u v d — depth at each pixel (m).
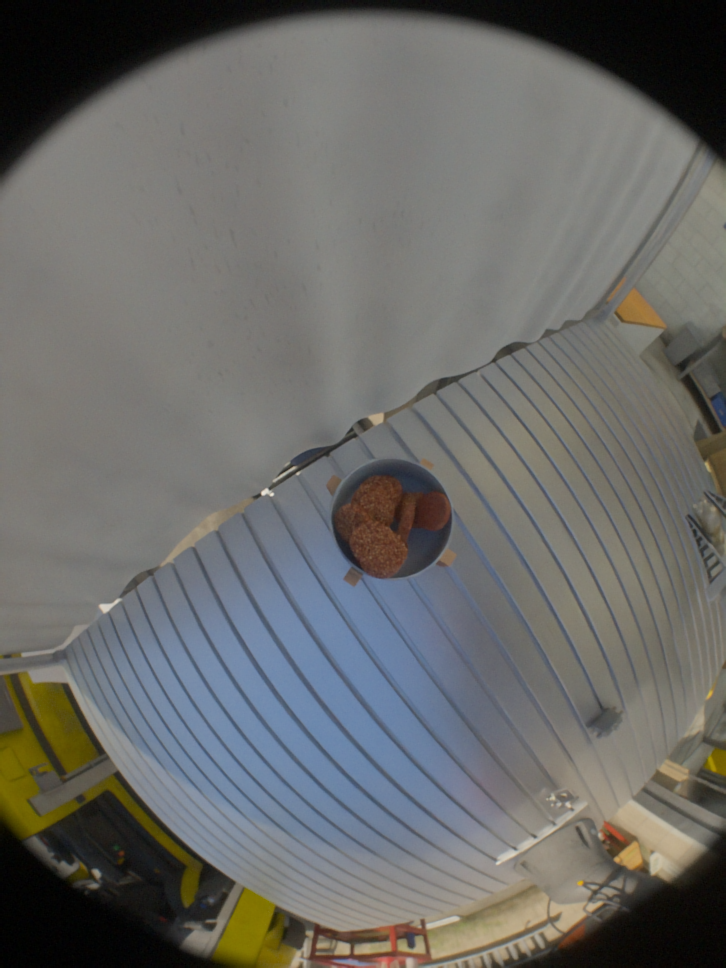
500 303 0.323
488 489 0.433
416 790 0.305
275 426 0.342
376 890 0.194
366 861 0.240
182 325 0.148
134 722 0.316
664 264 1.147
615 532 0.413
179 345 0.158
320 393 0.312
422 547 0.385
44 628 0.264
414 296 0.242
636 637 0.358
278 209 0.103
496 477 0.438
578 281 0.375
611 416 0.476
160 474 0.255
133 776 0.269
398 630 0.393
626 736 0.293
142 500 0.271
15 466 0.099
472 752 0.324
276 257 0.138
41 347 0.071
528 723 0.333
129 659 0.359
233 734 0.331
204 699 0.346
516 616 0.383
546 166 0.102
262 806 0.286
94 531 0.231
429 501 0.352
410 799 0.302
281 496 0.431
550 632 0.374
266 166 0.072
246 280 0.148
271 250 0.131
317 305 0.195
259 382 0.257
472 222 0.174
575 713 0.339
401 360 0.344
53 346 0.078
